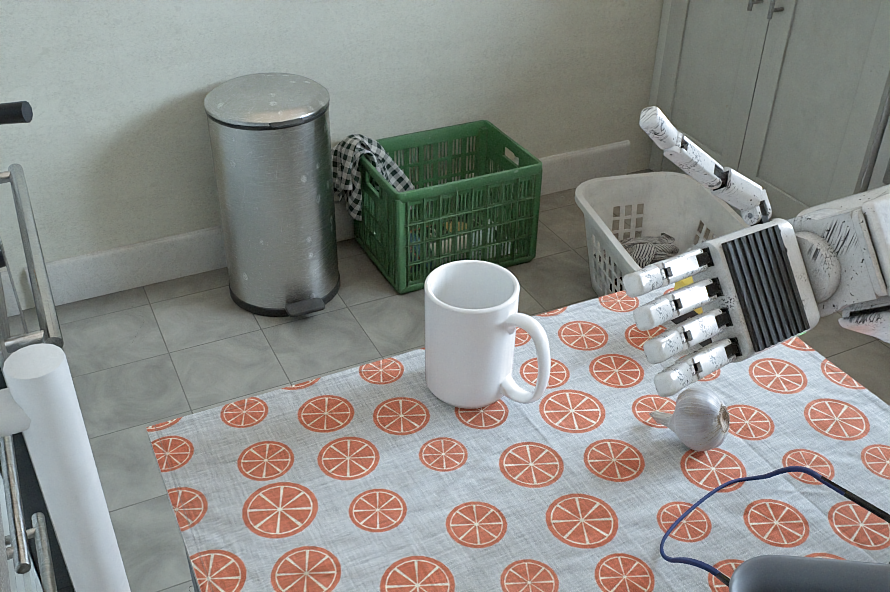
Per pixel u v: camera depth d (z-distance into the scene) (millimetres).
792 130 2356
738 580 532
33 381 330
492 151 2608
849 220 603
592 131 2852
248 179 2099
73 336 2232
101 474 1849
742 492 778
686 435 800
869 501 771
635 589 694
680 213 2446
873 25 2060
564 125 2791
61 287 2320
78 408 354
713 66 2565
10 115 828
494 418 853
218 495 768
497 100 2635
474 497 770
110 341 2218
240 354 2182
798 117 2327
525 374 907
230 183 2129
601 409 865
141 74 2151
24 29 1989
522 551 723
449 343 816
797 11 2248
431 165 2650
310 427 839
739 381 902
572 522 749
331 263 2330
